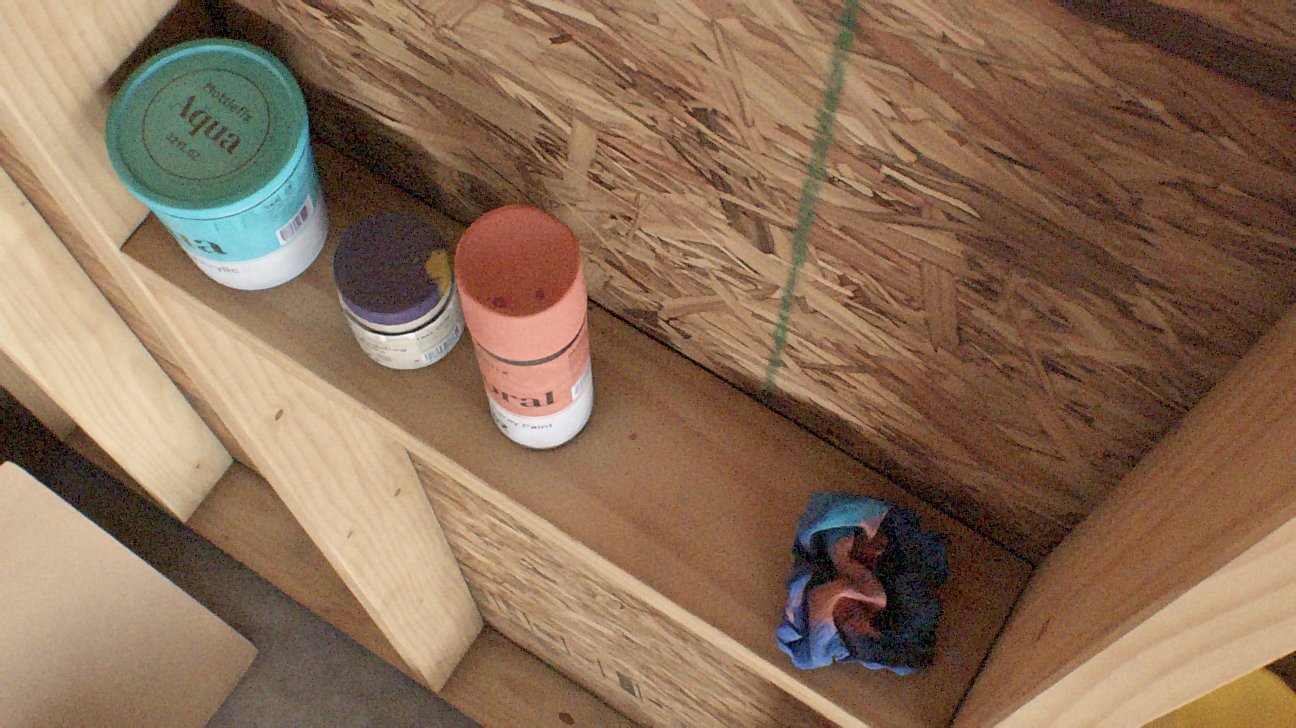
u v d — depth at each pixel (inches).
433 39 31.12
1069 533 32.96
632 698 91.59
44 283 75.10
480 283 29.82
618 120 29.34
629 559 35.81
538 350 30.96
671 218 31.65
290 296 38.32
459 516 74.48
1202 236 21.77
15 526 87.69
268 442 53.72
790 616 34.31
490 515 69.70
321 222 37.99
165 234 38.95
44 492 88.49
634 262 34.79
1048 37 20.13
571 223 35.03
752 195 28.71
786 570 35.74
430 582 83.61
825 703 34.75
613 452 36.82
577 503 36.32
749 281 32.01
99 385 84.83
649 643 73.30
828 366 33.32
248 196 33.58
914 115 23.43
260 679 102.07
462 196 37.66
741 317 33.85
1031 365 27.92
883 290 28.84
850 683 34.75
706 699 77.05
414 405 37.23
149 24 35.05
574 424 36.11
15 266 72.28
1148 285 23.58
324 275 38.55
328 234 38.99
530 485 36.48
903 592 34.70
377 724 101.01
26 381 98.65
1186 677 20.35
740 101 26.10
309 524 63.29
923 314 28.71
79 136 34.90
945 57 21.77
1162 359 25.14
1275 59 18.11
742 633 35.17
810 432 37.29
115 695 95.23
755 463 36.74
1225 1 17.81
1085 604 24.71
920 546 35.07
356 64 34.57
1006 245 25.00
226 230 34.75
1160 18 18.65
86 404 84.65
